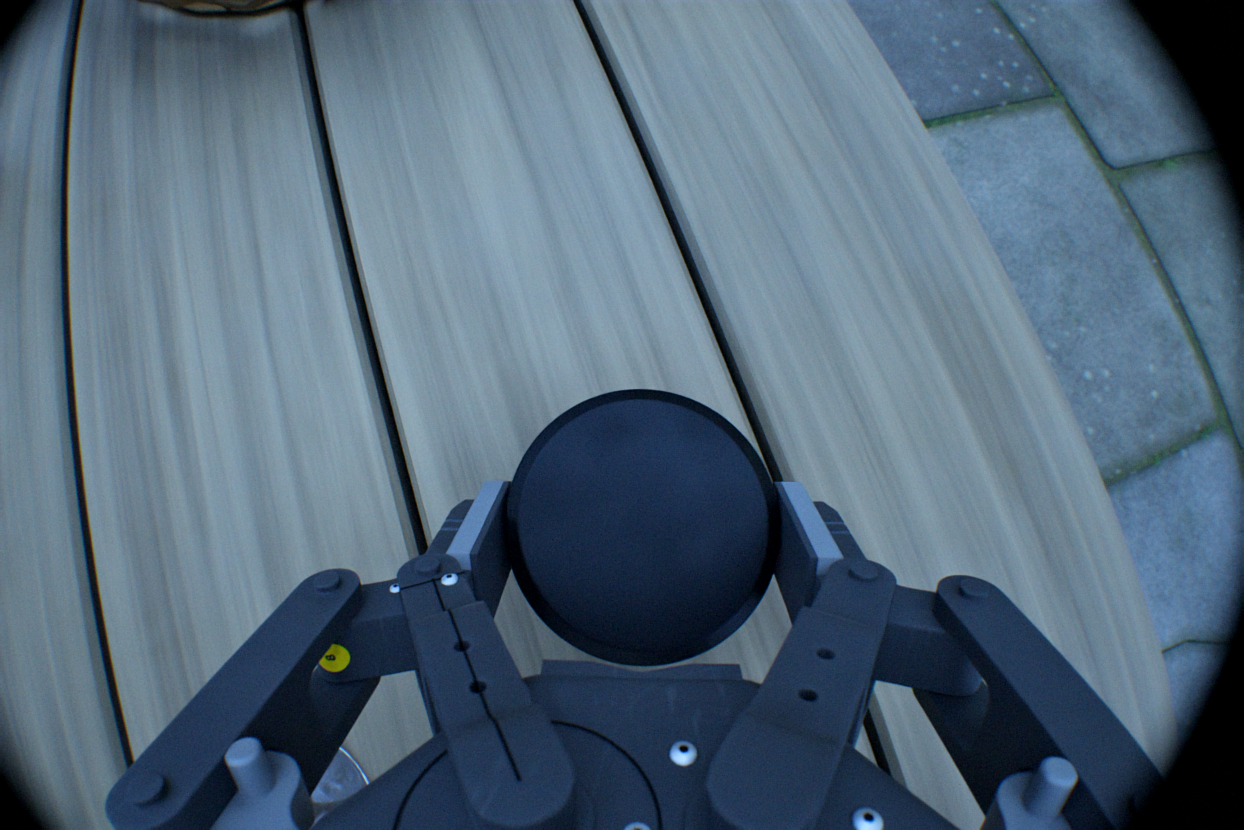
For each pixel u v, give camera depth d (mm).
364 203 247
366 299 239
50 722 197
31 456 222
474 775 64
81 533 218
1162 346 1009
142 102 263
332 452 222
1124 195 1094
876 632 86
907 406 226
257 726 81
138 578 211
